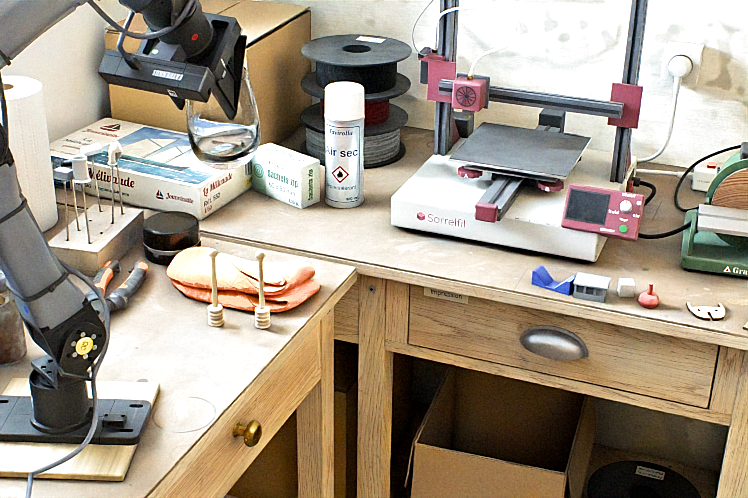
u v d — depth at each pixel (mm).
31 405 1248
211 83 1145
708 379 1535
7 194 1061
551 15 1988
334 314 1734
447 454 1826
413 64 2127
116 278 1572
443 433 2075
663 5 1912
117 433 1202
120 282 1561
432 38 2095
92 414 1234
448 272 1607
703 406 1555
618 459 2240
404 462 2219
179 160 1831
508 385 2089
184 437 1229
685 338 1522
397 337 1707
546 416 2092
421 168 1812
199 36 1172
